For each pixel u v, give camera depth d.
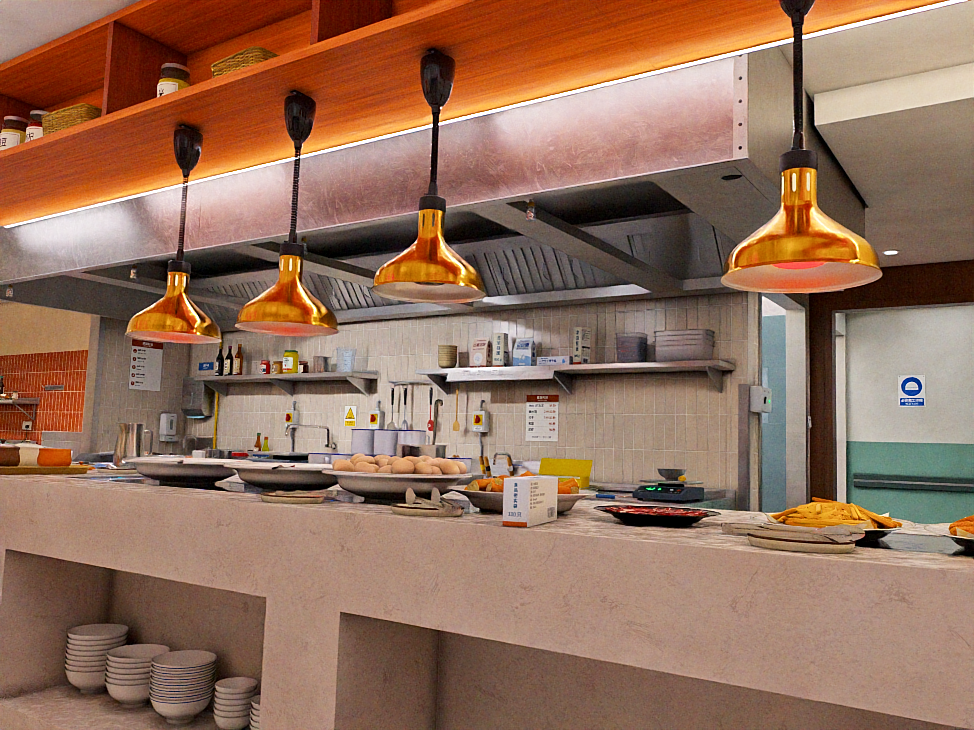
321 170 3.656
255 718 2.162
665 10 1.989
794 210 1.626
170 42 3.009
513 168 3.082
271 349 6.855
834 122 3.284
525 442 5.408
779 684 1.251
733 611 1.300
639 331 5.038
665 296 4.931
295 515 1.855
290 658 1.820
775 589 1.268
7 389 9.187
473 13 2.031
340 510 1.806
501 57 2.255
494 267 5.352
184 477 2.557
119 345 6.875
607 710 1.779
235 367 6.856
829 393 5.822
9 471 2.850
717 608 1.314
